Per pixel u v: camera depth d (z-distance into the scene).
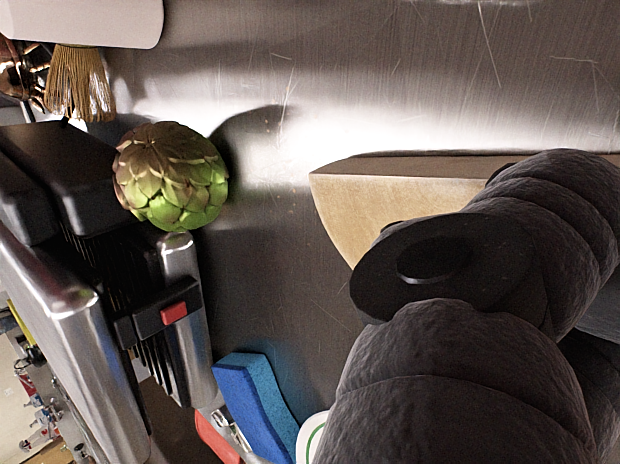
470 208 0.053
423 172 0.134
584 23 0.109
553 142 0.125
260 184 0.242
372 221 0.153
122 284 0.365
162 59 0.265
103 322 0.261
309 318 0.261
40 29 0.205
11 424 6.947
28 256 0.272
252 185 0.248
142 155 0.206
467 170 0.126
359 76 0.164
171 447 1.689
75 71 0.302
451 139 0.147
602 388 0.058
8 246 0.286
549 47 0.116
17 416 6.972
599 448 0.055
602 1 0.105
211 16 0.214
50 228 0.282
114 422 0.301
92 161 0.308
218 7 0.207
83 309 0.244
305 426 0.272
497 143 0.137
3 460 7.091
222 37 0.214
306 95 0.189
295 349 0.290
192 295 0.308
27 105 0.540
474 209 0.051
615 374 0.059
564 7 0.111
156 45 0.263
